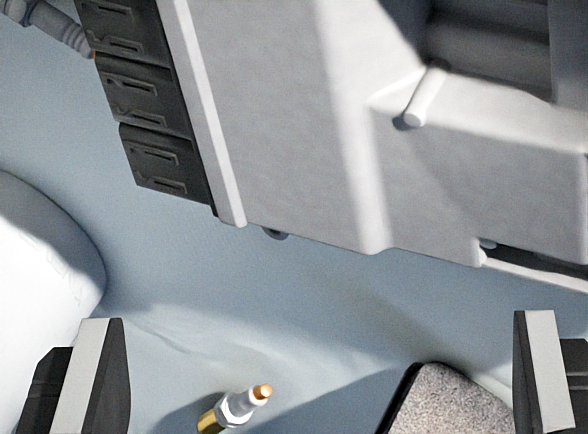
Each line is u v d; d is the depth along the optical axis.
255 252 0.632
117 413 0.292
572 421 0.263
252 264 0.639
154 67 0.504
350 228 0.517
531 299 0.574
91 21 0.498
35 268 0.660
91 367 0.282
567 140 0.454
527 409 0.271
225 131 0.509
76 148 0.635
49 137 0.638
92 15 0.496
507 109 0.465
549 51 0.460
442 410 0.615
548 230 0.482
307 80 0.472
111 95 0.522
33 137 0.643
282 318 0.660
